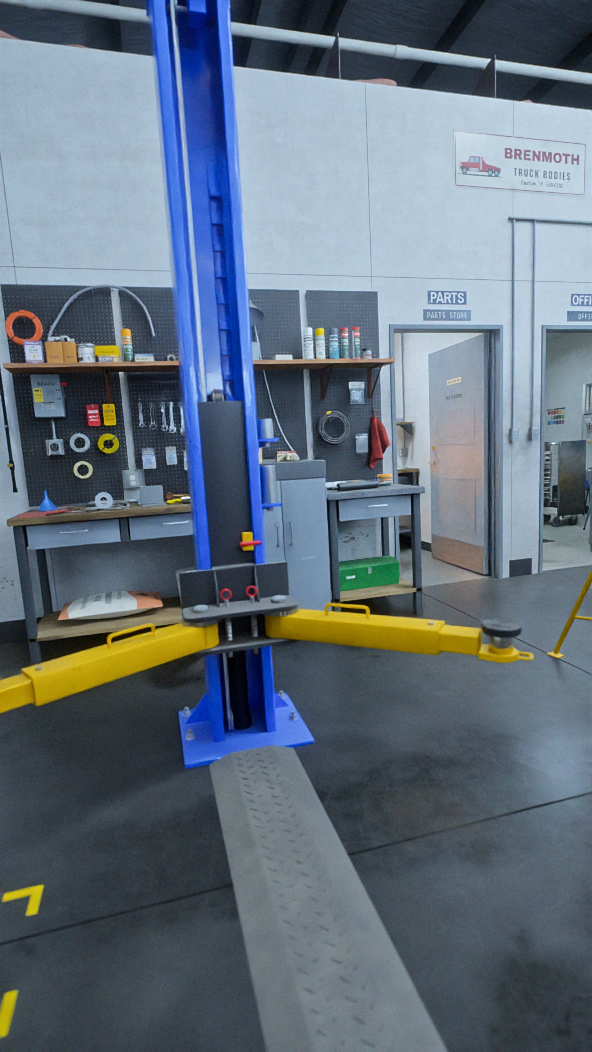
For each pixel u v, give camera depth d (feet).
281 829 5.461
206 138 6.900
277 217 12.441
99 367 11.109
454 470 16.661
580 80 14.451
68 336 11.577
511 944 4.193
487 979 3.931
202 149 6.905
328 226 12.768
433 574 16.212
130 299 11.796
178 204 6.281
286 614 6.662
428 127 13.072
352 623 6.268
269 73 11.990
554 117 13.884
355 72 21.987
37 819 5.999
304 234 12.649
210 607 6.769
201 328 7.191
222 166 6.993
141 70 11.338
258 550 7.081
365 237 13.031
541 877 4.815
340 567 12.410
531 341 14.571
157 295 11.926
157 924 4.556
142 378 12.074
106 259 11.640
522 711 7.765
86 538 10.351
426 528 19.786
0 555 11.874
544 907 4.506
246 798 5.985
